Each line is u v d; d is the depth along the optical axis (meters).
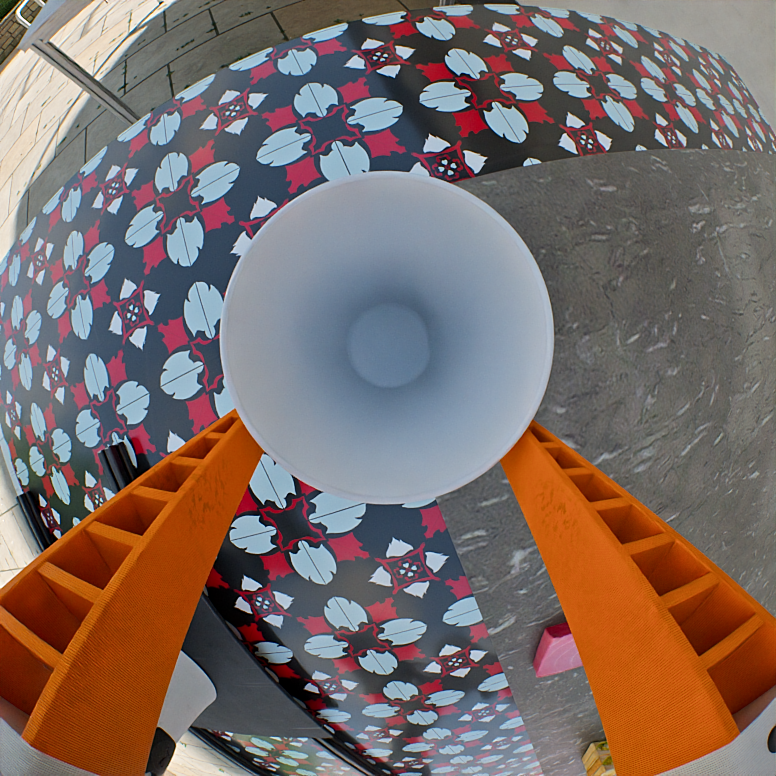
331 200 0.077
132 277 0.210
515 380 0.088
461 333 0.142
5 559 1.246
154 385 0.216
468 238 0.088
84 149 0.999
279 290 0.097
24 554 1.220
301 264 0.099
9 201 1.013
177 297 0.211
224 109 0.197
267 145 0.201
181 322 0.212
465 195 0.071
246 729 0.224
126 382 0.217
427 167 0.202
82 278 0.210
